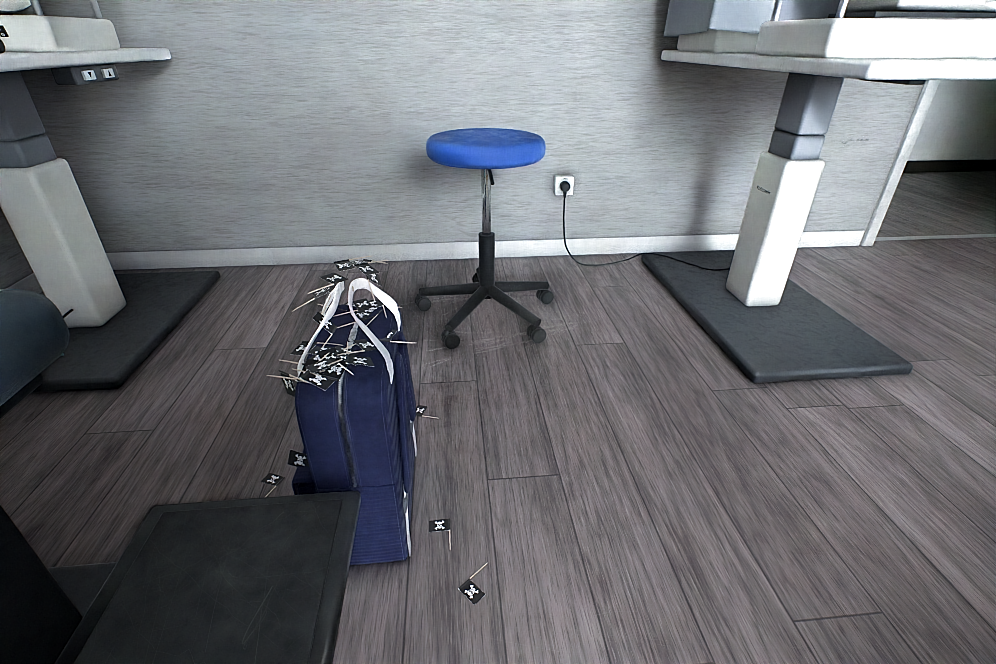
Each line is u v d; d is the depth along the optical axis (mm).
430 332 1542
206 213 1875
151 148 1745
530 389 1293
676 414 1210
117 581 566
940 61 896
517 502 978
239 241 1941
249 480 1023
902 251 2157
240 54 1631
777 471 1052
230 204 1867
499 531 920
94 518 940
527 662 727
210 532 618
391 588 823
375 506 777
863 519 947
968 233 2365
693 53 1505
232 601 543
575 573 848
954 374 1362
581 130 1858
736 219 2101
